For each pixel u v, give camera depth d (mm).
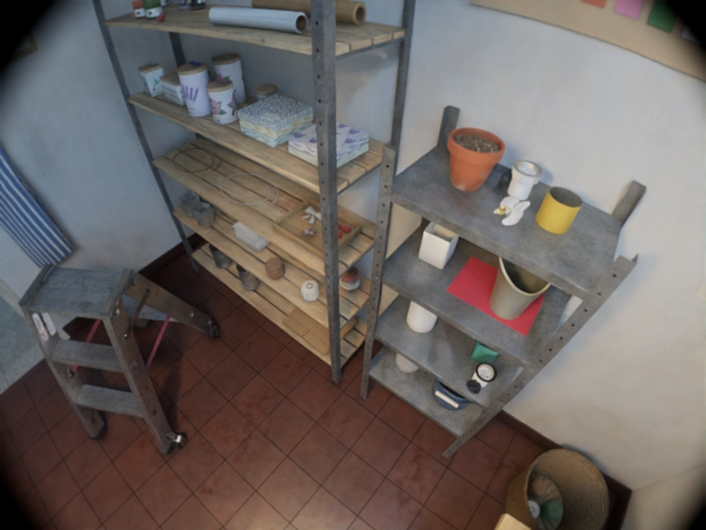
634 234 727
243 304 1991
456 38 721
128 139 1568
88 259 1687
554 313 882
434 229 995
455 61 758
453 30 713
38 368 1633
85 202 1535
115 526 1195
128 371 1129
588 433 1240
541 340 827
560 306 898
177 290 2040
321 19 543
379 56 870
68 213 1484
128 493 1293
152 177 1789
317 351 1657
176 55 1369
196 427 1518
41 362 1659
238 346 1811
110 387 1609
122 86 1253
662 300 763
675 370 836
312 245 1182
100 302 1055
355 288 1440
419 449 1498
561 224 648
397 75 858
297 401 1631
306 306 1412
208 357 1760
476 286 935
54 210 1417
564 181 772
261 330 1882
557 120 698
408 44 773
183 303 1527
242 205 1324
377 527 1283
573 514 1216
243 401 1617
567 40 584
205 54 1301
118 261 1854
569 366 1109
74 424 1462
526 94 706
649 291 776
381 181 729
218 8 742
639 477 1182
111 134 1482
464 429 1274
